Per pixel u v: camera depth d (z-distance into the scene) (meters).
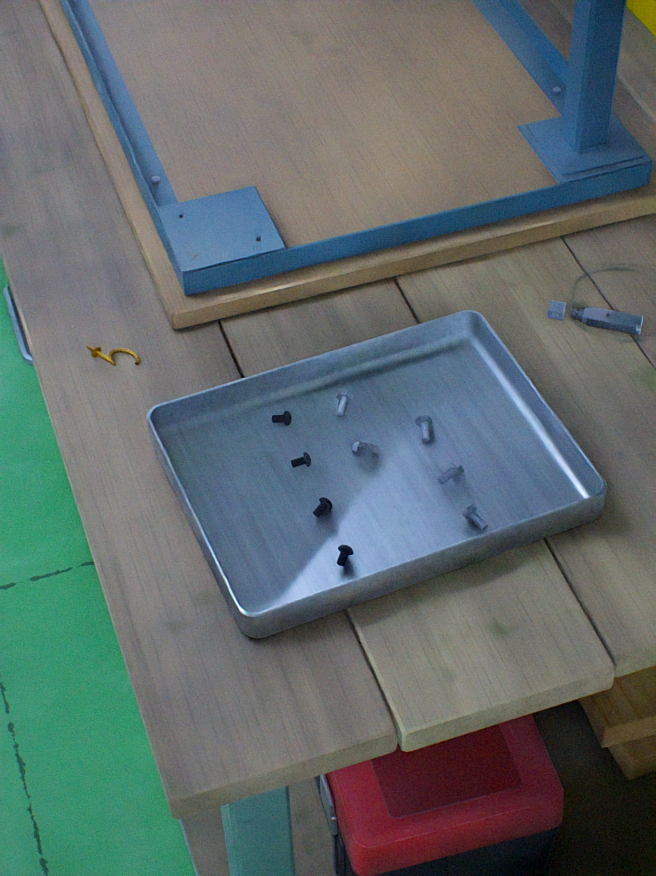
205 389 1.118
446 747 1.446
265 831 1.001
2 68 1.414
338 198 1.241
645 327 1.154
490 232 1.206
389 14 1.430
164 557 1.010
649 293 1.180
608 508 1.031
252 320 1.169
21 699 1.949
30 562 2.103
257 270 1.167
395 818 1.397
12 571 2.092
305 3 1.447
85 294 1.194
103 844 1.806
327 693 0.934
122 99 1.340
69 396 1.116
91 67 1.354
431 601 0.981
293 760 0.903
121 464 1.069
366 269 1.183
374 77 1.359
